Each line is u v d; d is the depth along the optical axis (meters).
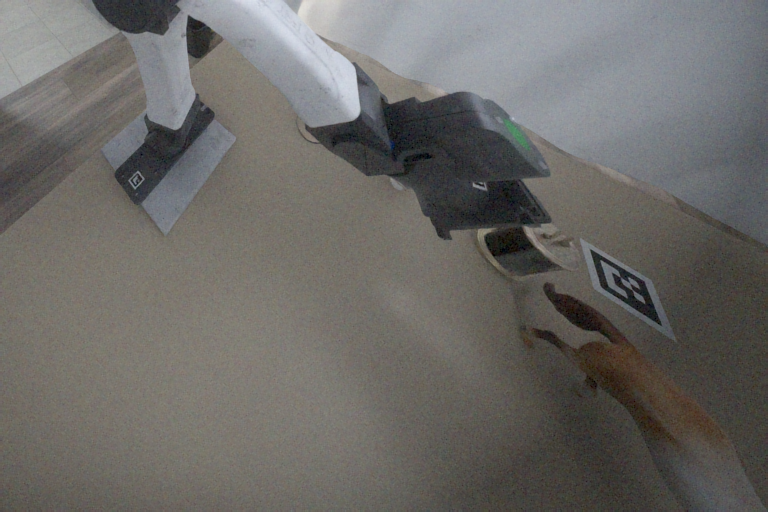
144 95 1.442
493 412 0.269
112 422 0.256
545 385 0.283
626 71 0.413
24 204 1.014
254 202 0.412
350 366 0.289
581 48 0.424
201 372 0.282
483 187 0.243
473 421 0.264
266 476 0.238
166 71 0.283
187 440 0.250
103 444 0.247
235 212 0.400
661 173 0.439
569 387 0.283
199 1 0.190
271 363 0.288
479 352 0.300
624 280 0.354
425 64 0.596
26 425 0.254
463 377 0.285
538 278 0.352
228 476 0.237
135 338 0.299
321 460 0.245
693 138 0.394
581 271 0.360
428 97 0.591
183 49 0.296
